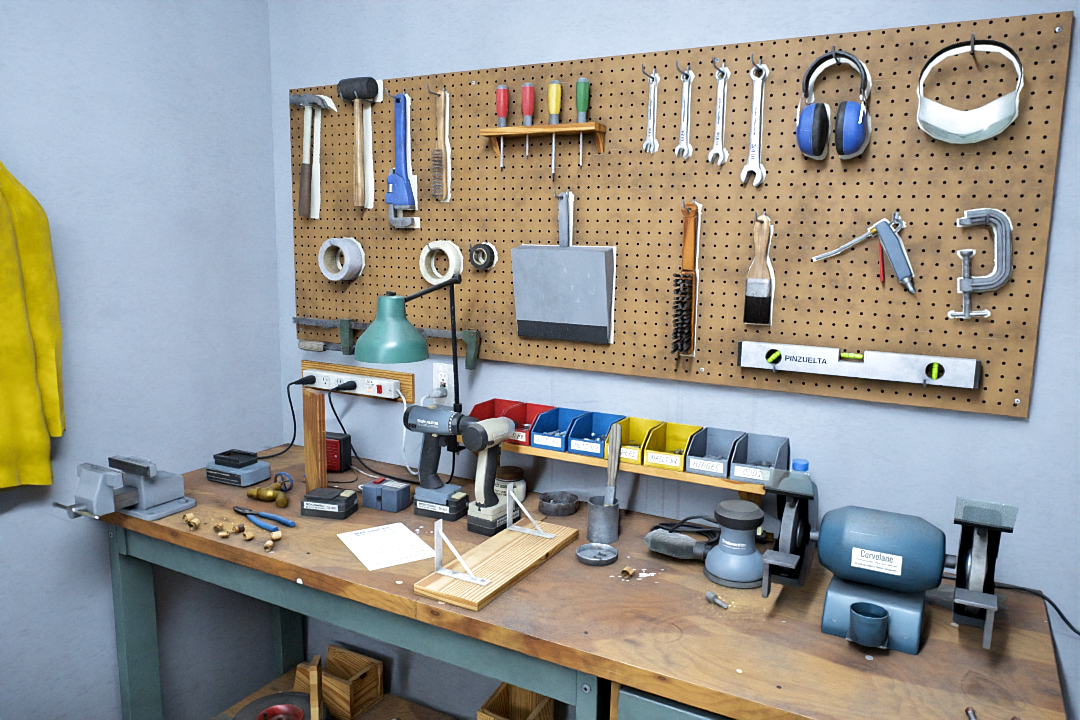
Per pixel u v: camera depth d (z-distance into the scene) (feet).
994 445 4.882
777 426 5.526
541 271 6.002
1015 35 4.482
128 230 6.323
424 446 5.952
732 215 5.403
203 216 6.927
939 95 4.707
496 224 6.330
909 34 4.741
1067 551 4.763
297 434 7.877
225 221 7.135
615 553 5.262
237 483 6.540
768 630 4.308
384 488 6.038
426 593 4.625
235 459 6.585
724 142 5.364
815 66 4.880
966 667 3.959
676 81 5.470
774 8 5.175
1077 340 4.600
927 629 4.344
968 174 4.687
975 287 4.681
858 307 5.085
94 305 6.131
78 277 6.001
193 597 7.195
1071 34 4.423
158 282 6.600
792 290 5.273
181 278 6.790
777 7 5.165
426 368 6.974
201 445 7.125
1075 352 4.612
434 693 7.434
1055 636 4.852
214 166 6.979
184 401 6.927
